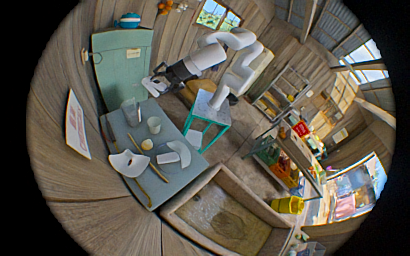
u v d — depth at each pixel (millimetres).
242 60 561
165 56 1284
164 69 1485
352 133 1356
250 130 2305
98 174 158
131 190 337
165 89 397
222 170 678
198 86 1808
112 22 384
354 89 1020
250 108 2977
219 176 743
